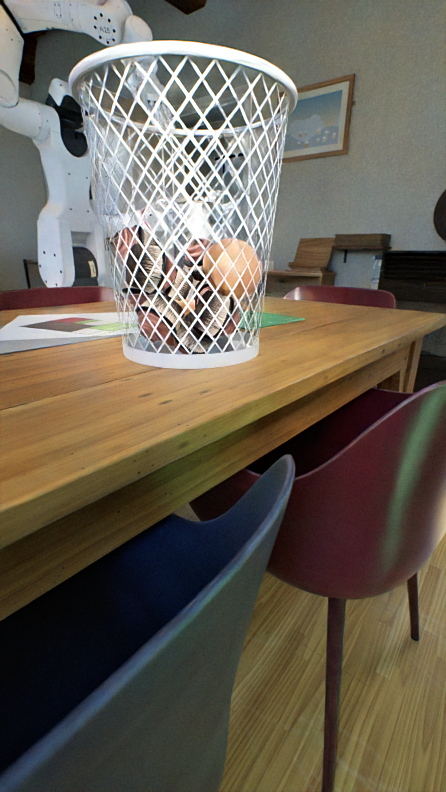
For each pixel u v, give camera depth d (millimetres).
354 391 788
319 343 696
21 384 456
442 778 707
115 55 385
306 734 769
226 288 526
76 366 532
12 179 4400
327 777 667
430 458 454
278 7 2569
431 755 740
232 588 150
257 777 705
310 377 510
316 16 2449
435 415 416
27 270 4680
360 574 530
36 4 1050
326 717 654
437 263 2080
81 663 454
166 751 167
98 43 3578
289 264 2839
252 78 2803
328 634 633
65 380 473
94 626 498
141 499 392
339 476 467
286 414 587
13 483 261
